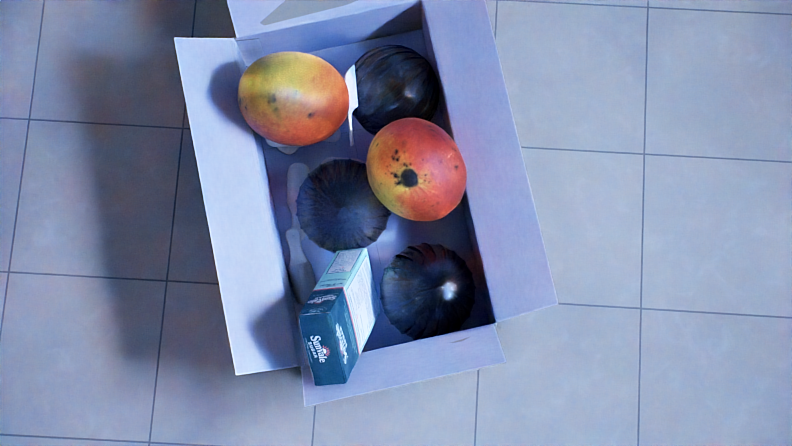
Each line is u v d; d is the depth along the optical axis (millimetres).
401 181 1508
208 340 1646
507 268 1537
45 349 1646
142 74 1725
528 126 1703
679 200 1678
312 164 1694
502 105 1558
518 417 1620
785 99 1706
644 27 1731
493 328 1530
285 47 1689
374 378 1483
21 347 1647
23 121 1713
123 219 1682
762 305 1647
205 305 1656
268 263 1551
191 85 1570
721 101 1707
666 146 1694
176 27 1739
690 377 1628
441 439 1615
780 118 1701
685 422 1616
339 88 1572
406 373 1481
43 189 1692
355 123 1703
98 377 1638
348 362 1484
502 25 1734
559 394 1626
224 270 1518
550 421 1618
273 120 1534
